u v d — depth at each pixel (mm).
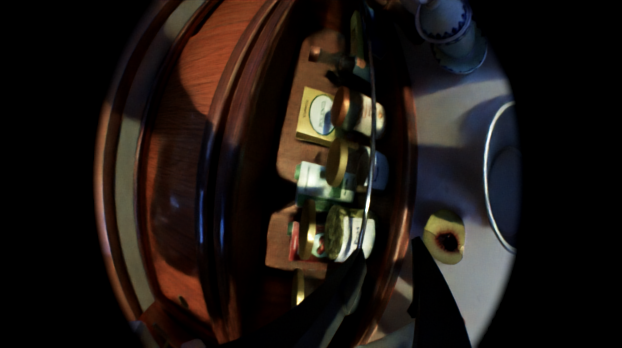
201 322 100
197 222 87
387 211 199
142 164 73
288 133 404
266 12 97
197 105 111
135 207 56
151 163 90
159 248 90
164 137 98
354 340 137
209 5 83
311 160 417
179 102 102
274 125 378
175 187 105
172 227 101
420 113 143
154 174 93
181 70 98
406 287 123
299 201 306
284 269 399
